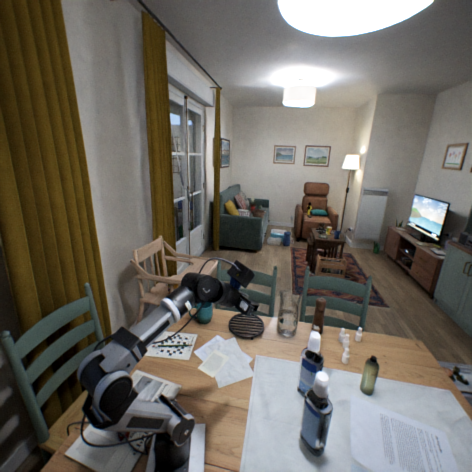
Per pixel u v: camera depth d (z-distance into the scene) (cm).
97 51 155.6
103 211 172.8
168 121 211.5
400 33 207.9
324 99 446.5
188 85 266.8
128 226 202.9
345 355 99.5
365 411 81.3
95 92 156.8
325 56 260.7
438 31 202.3
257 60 279.4
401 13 60.9
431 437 74.4
